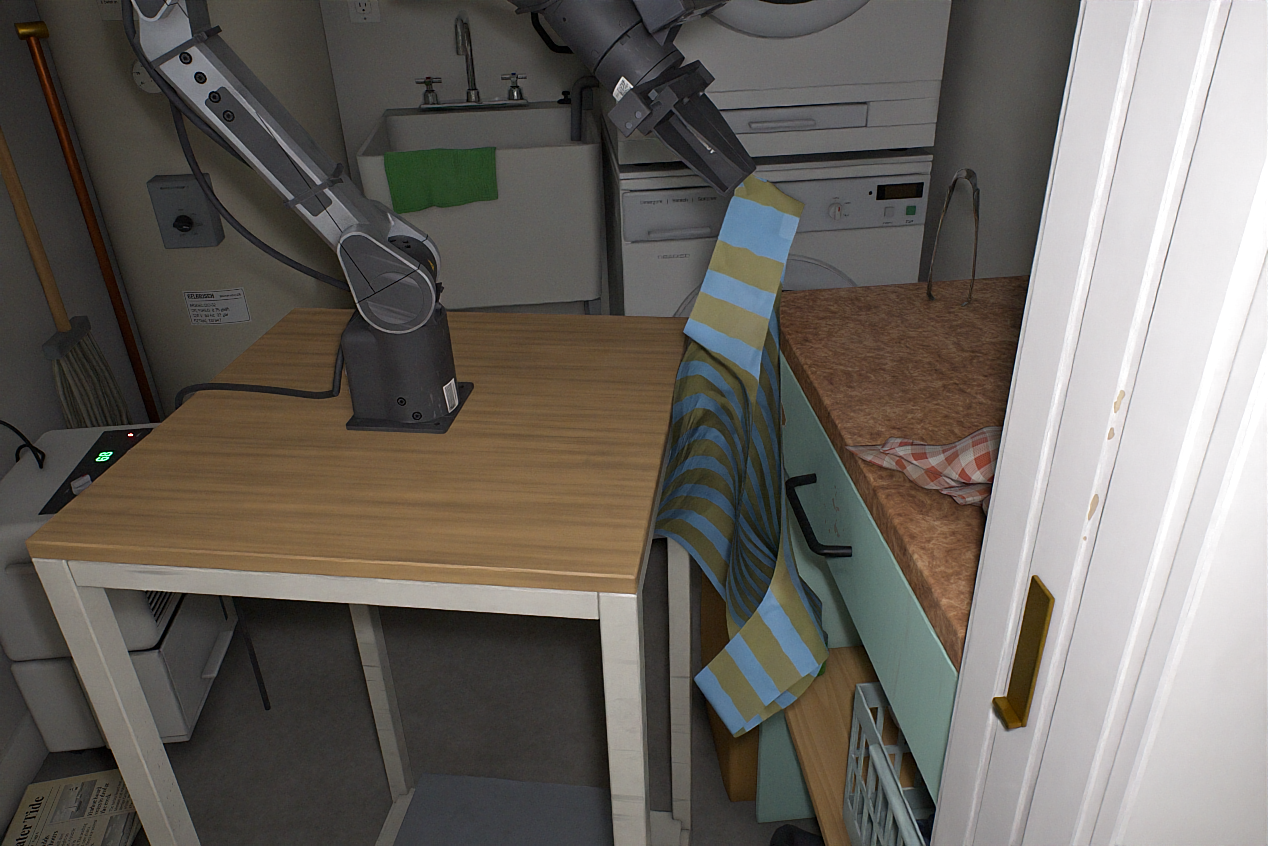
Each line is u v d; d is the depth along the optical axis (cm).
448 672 185.2
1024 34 153.3
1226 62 29.7
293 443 80.7
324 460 78.1
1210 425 32.6
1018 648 46.1
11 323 172.1
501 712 175.7
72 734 165.0
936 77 174.3
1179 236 32.5
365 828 155.0
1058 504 41.8
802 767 119.5
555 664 186.2
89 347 183.5
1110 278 36.7
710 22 166.1
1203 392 32.0
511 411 84.4
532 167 193.1
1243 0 28.8
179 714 165.3
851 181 181.8
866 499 77.4
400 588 67.1
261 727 174.6
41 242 170.8
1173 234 32.8
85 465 160.1
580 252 203.3
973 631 52.0
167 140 178.0
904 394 88.5
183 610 169.6
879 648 77.6
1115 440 37.8
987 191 170.1
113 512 72.4
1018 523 45.7
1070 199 39.1
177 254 188.7
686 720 127.0
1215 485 32.5
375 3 219.9
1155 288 34.7
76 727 164.4
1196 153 31.4
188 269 190.1
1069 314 39.8
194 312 194.6
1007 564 47.3
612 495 72.2
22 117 181.0
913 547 68.3
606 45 67.6
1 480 157.7
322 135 195.5
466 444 79.6
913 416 84.9
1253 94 28.7
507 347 96.4
